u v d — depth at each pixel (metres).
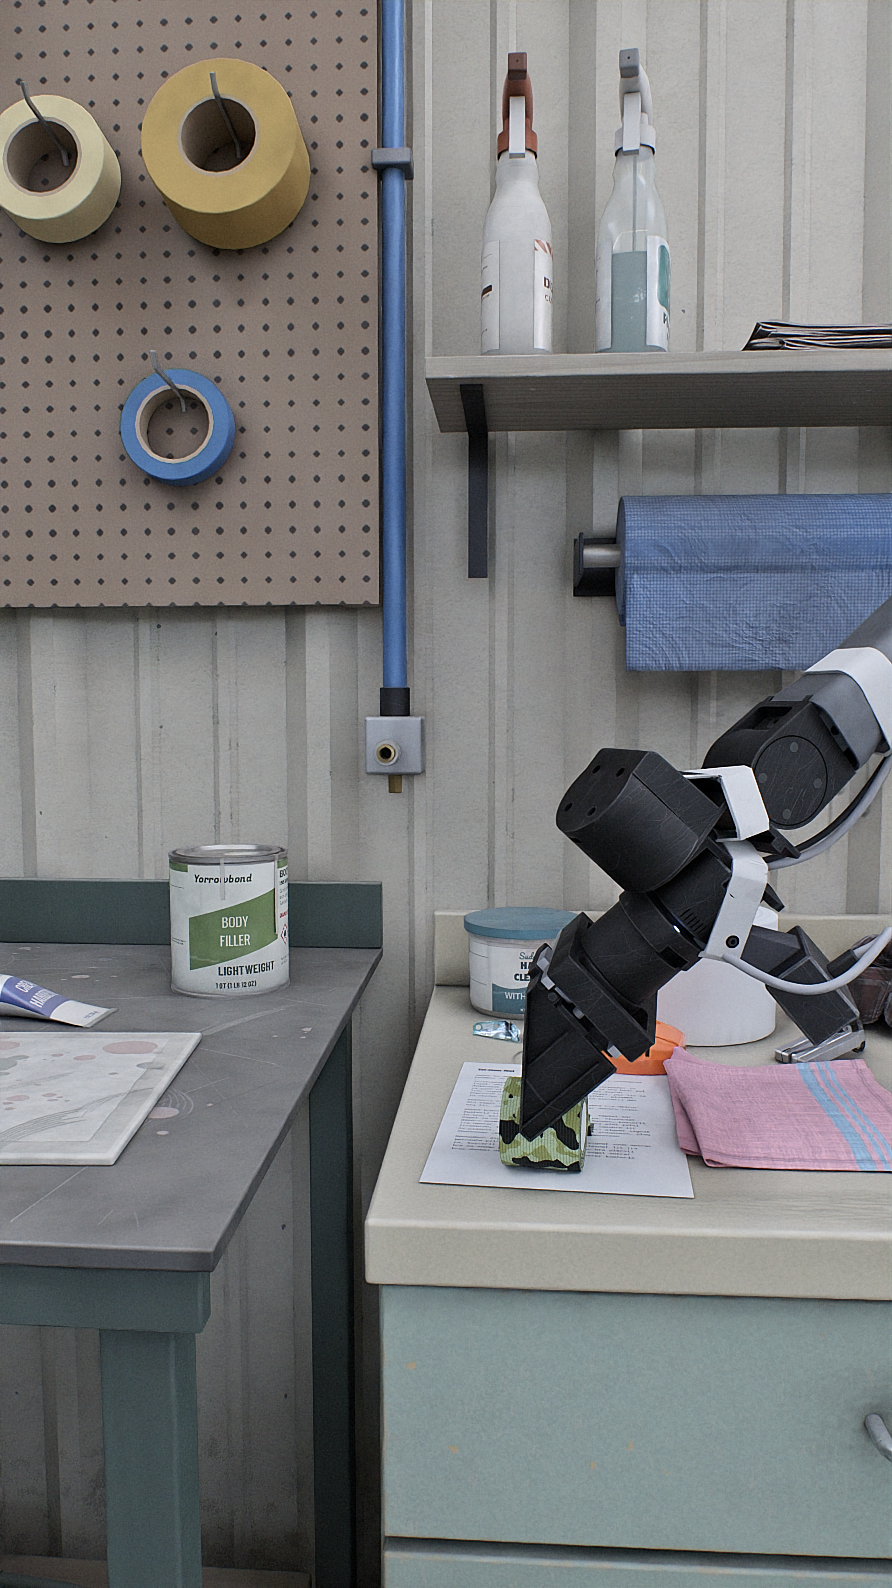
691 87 1.154
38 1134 0.656
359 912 1.186
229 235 1.087
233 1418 1.307
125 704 1.250
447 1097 0.853
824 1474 0.655
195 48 1.121
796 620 1.027
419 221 1.180
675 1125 0.793
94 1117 0.684
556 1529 0.670
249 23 1.115
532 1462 0.668
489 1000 1.070
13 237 1.149
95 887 1.204
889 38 1.122
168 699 1.247
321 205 1.125
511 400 1.050
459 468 1.203
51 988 1.022
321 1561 1.197
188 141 1.070
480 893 1.240
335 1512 1.191
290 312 1.136
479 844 1.235
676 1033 0.932
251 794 1.249
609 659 1.185
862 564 1.016
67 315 1.152
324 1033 0.883
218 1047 0.847
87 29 1.127
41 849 1.246
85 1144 0.644
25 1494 1.339
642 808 0.624
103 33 1.126
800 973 0.640
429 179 1.179
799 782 0.670
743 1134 0.757
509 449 1.194
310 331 1.136
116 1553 0.581
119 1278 0.549
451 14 1.165
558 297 1.181
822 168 1.152
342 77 1.113
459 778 1.231
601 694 1.189
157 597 1.169
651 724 1.211
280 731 1.241
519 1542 0.674
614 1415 0.662
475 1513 0.673
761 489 1.183
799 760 0.669
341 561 1.153
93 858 1.268
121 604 1.173
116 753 1.256
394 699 1.155
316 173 1.123
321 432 1.143
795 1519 0.659
